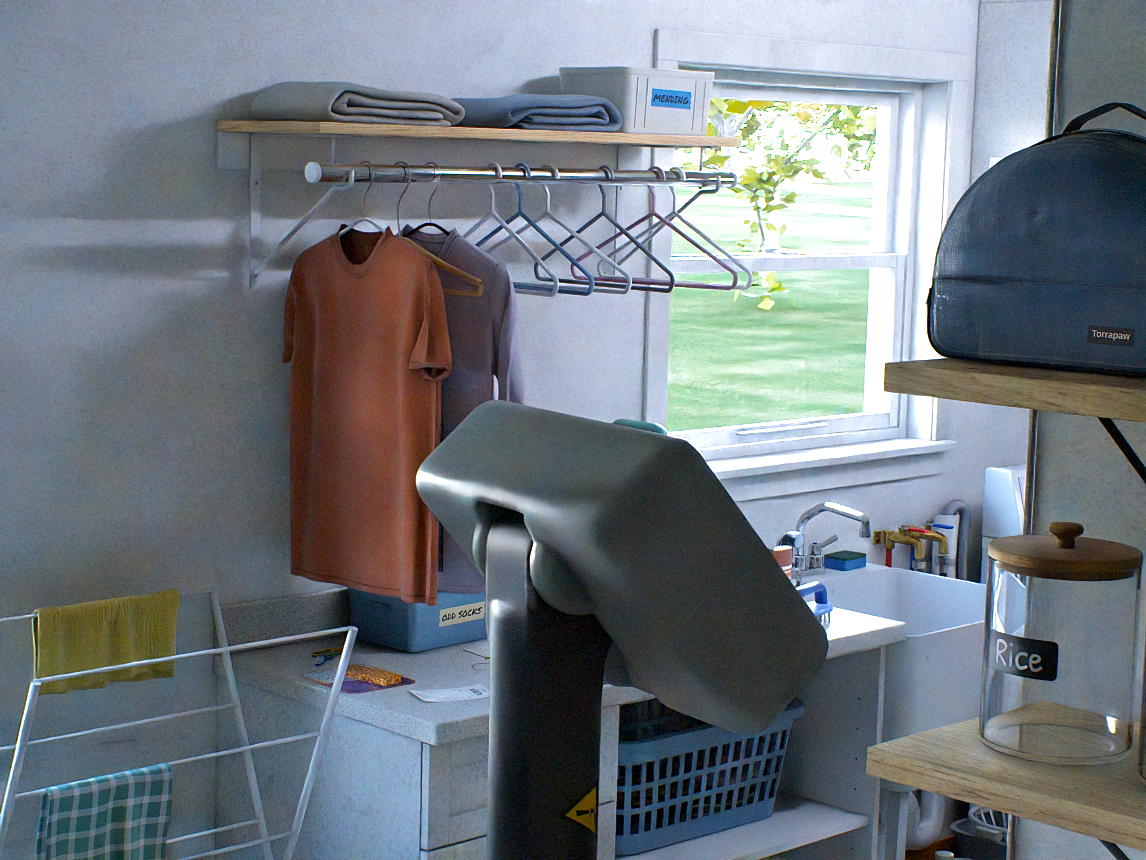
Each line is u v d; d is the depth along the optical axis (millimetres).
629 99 4232
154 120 3767
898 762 1776
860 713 4480
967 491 5601
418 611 4009
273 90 3845
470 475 852
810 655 825
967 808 5757
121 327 3766
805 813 4493
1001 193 1746
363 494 3797
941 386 1719
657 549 780
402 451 3703
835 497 5219
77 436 3728
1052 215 1713
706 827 4318
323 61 4008
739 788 4517
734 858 4194
